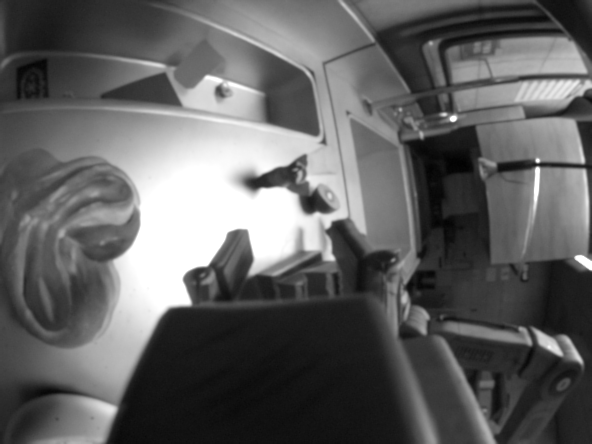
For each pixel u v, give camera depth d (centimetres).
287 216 36.3
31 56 12.2
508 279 259.8
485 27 27.5
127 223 16.1
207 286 9.0
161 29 22.9
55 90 17.3
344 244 11.5
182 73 32.4
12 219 7.6
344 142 54.3
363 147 96.3
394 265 9.2
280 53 37.7
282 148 36.4
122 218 15.5
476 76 55.1
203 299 8.3
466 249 298.4
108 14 15.5
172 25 23.0
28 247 8.7
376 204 112.8
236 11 28.9
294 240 37.2
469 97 72.4
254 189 31.3
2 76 9.0
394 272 9.2
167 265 21.3
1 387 5.0
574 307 133.9
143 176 19.7
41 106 10.7
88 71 20.9
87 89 21.4
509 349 25.2
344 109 56.6
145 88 26.1
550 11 11.4
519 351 24.2
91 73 21.3
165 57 29.4
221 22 26.7
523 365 23.3
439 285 327.4
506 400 146.4
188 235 23.5
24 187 8.5
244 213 29.8
